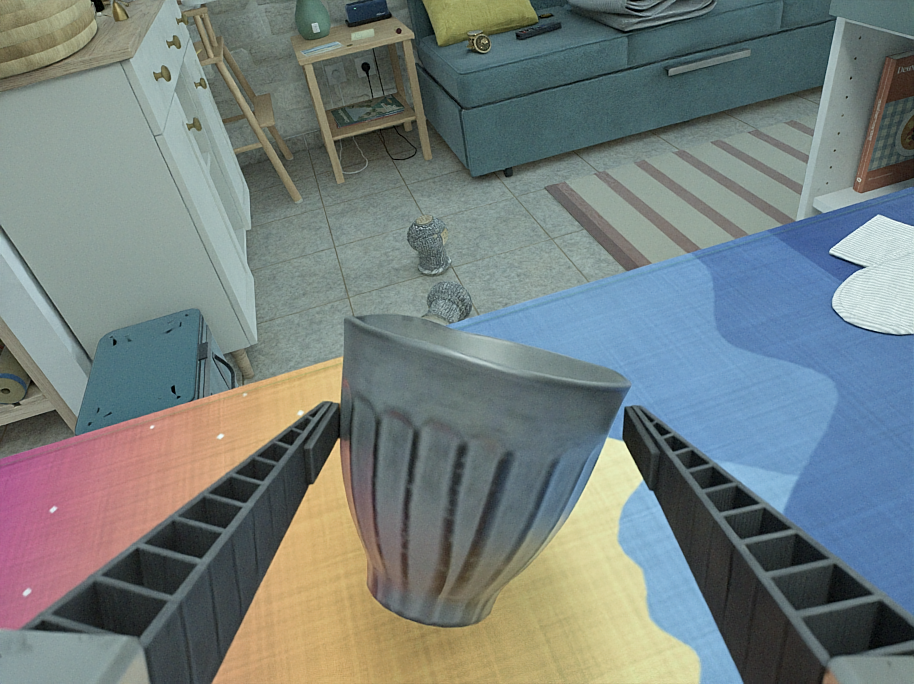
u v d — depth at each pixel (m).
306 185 2.631
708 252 0.417
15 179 1.229
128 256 1.385
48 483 0.346
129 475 0.341
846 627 0.090
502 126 2.249
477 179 2.423
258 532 0.124
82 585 0.094
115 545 0.306
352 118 2.588
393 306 1.858
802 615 0.087
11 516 0.331
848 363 0.323
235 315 1.546
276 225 2.388
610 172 2.289
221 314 1.534
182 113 1.524
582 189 2.221
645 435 0.161
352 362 0.170
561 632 0.241
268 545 0.130
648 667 0.226
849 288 0.363
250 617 0.266
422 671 0.238
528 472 0.158
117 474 0.343
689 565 0.129
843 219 0.423
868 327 0.338
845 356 0.327
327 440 0.171
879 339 0.332
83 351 1.508
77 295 1.405
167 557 0.103
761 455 0.288
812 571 0.099
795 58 2.407
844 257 0.387
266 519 0.128
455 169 2.524
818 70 2.467
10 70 1.089
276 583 0.276
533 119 2.265
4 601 0.290
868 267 0.373
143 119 1.232
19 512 0.332
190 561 0.101
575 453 0.163
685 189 2.113
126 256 1.384
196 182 1.485
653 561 0.257
